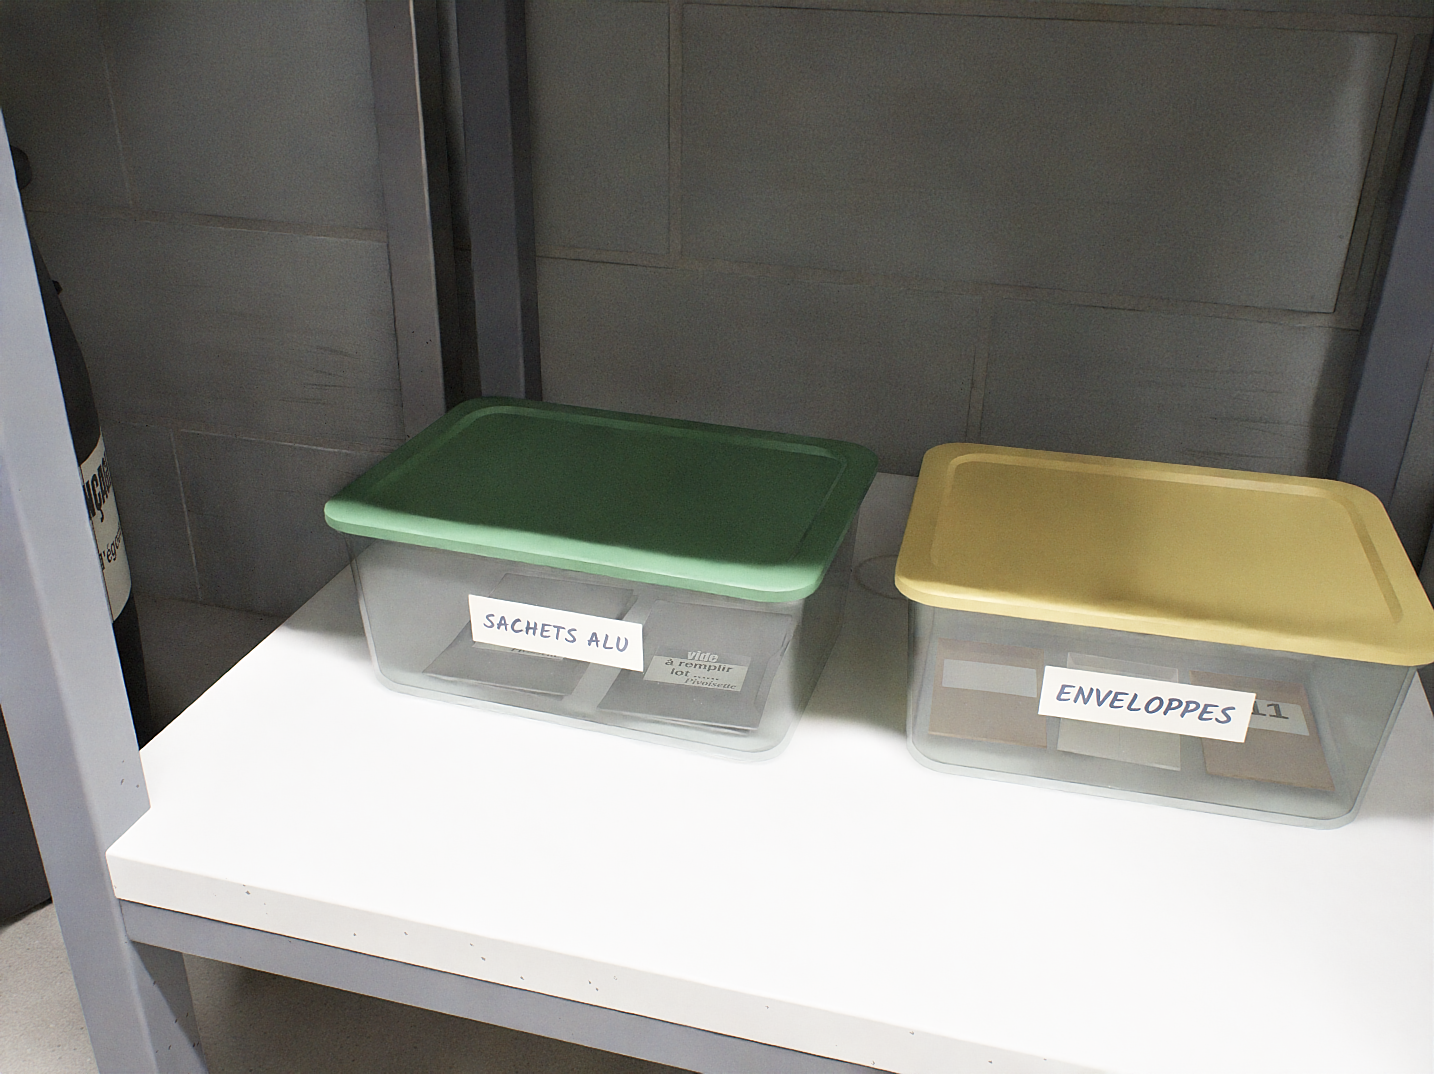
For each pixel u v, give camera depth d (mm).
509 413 878
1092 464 808
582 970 610
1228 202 956
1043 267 1009
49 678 617
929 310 1047
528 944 612
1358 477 955
